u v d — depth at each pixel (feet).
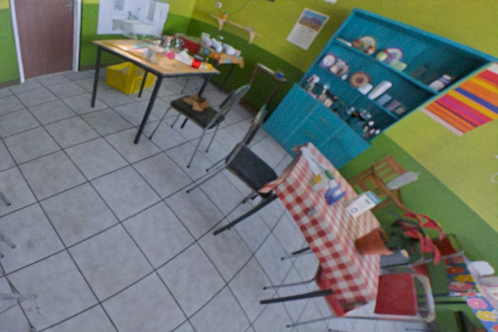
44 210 4.426
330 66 2.548
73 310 3.313
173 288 3.405
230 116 6.658
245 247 3.699
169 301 3.276
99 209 4.404
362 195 1.203
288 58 3.995
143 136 5.689
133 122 6.063
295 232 3.721
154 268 3.653
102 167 5.037
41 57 7.206
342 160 3.229
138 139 5.307
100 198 4.553
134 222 4.209
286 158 5.398
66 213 4.374
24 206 4.491
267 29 3.984
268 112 6.324
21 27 5.721
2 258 3.869
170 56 3.732
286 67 4.310
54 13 5.599
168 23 6.982
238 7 4.339
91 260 3.811
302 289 2.824
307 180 1.810
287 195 1.960
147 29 6.007
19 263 3.813
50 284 3.585
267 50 4.624
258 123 2.327
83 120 6.103
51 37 6.524
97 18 6.069
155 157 5.219
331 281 1.313
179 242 3.910
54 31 6.319
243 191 4.560
